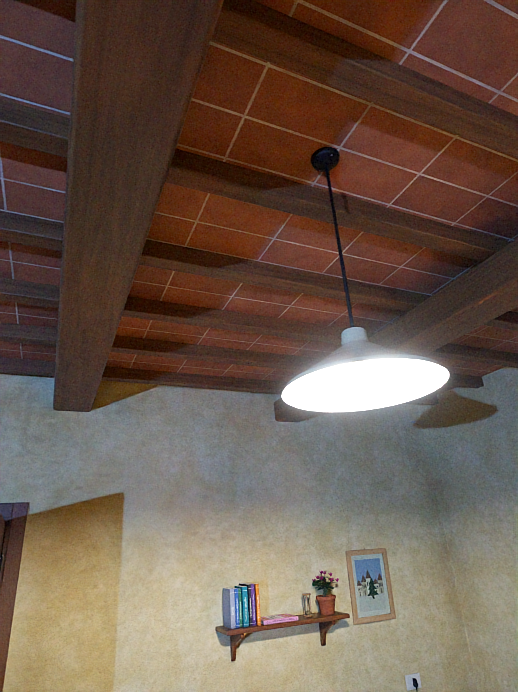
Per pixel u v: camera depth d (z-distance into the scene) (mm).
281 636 2735
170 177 1280
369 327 2446
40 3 921
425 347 2159
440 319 1932
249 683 2568
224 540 2826
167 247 1662
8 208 1454
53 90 1095
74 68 830
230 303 2112
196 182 1303
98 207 1154
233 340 2497
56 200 1434
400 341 2150
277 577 2865
